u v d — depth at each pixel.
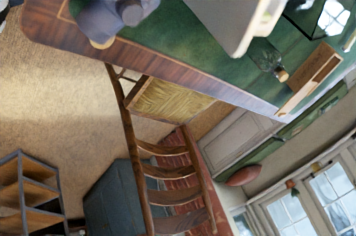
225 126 2.191
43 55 0.938
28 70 0.959
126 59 0.292
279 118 0.716
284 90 0.556
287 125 1.744
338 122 1.815
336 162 1.836
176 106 0.917
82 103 1.309
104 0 0.160
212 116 2.089
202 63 0.357
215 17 0.179
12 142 1.297
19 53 0.865
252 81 0.459
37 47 0.889
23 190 1.364
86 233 3.206
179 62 0.336
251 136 1.986
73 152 1.689
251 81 0.458
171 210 2.038
